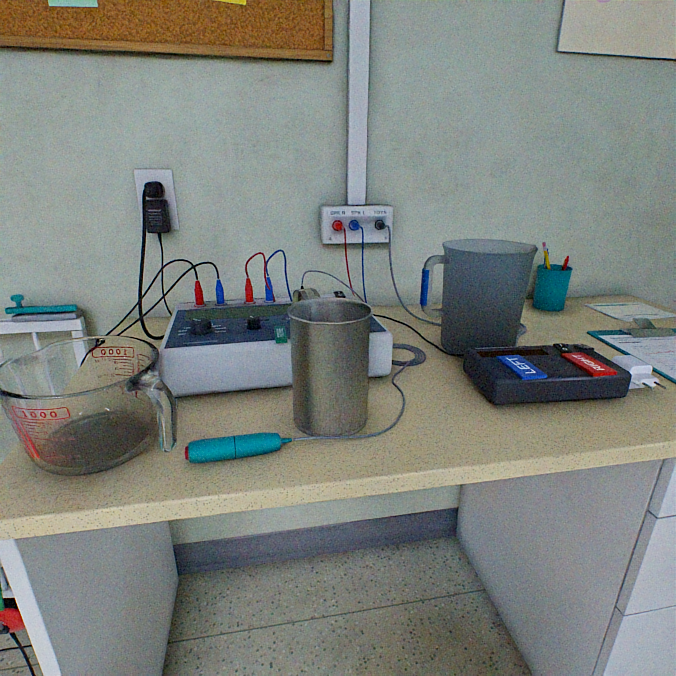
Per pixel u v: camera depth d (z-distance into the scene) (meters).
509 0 0.864
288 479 0.459
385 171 0.937
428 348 0.796
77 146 0.819
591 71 0.941
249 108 0.849
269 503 0.449
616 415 0.582
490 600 1.145
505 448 0.512
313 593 1.161
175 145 0.848
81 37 0.752
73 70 0.777
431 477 0.476
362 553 1.283
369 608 1.122
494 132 0.950
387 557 1.271
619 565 0.707
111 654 0.692
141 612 0.856
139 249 0.903
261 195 0.909
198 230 0.911
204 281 0.950
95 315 0.933
